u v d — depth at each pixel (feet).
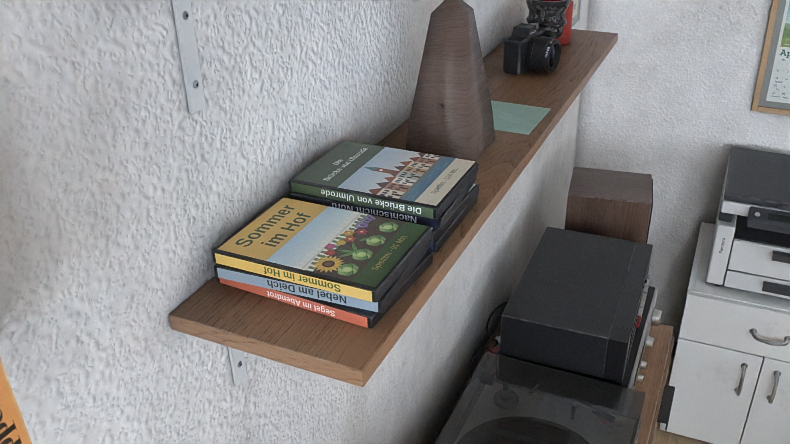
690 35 7.621
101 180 2.048
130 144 2.125
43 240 1.899
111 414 2.254
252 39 2.568
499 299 6.589
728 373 7.343
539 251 6.001
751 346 7.106
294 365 2.256
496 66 4.732
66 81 1.874
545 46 4.462
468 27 3.252
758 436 7.515
